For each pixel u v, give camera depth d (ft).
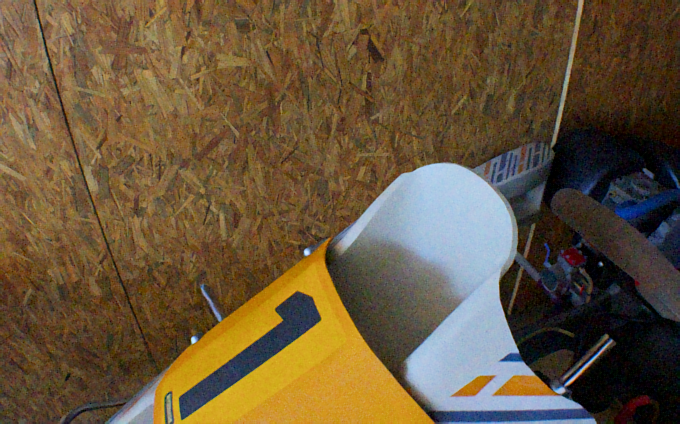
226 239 3.789
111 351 3.995
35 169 2.950
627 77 4.326
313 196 3.859
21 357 3.697
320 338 0.991
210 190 3.511
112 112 2.955
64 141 2.931
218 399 1.034
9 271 3.254
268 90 3.259
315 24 3.122
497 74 3.841
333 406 0.920
